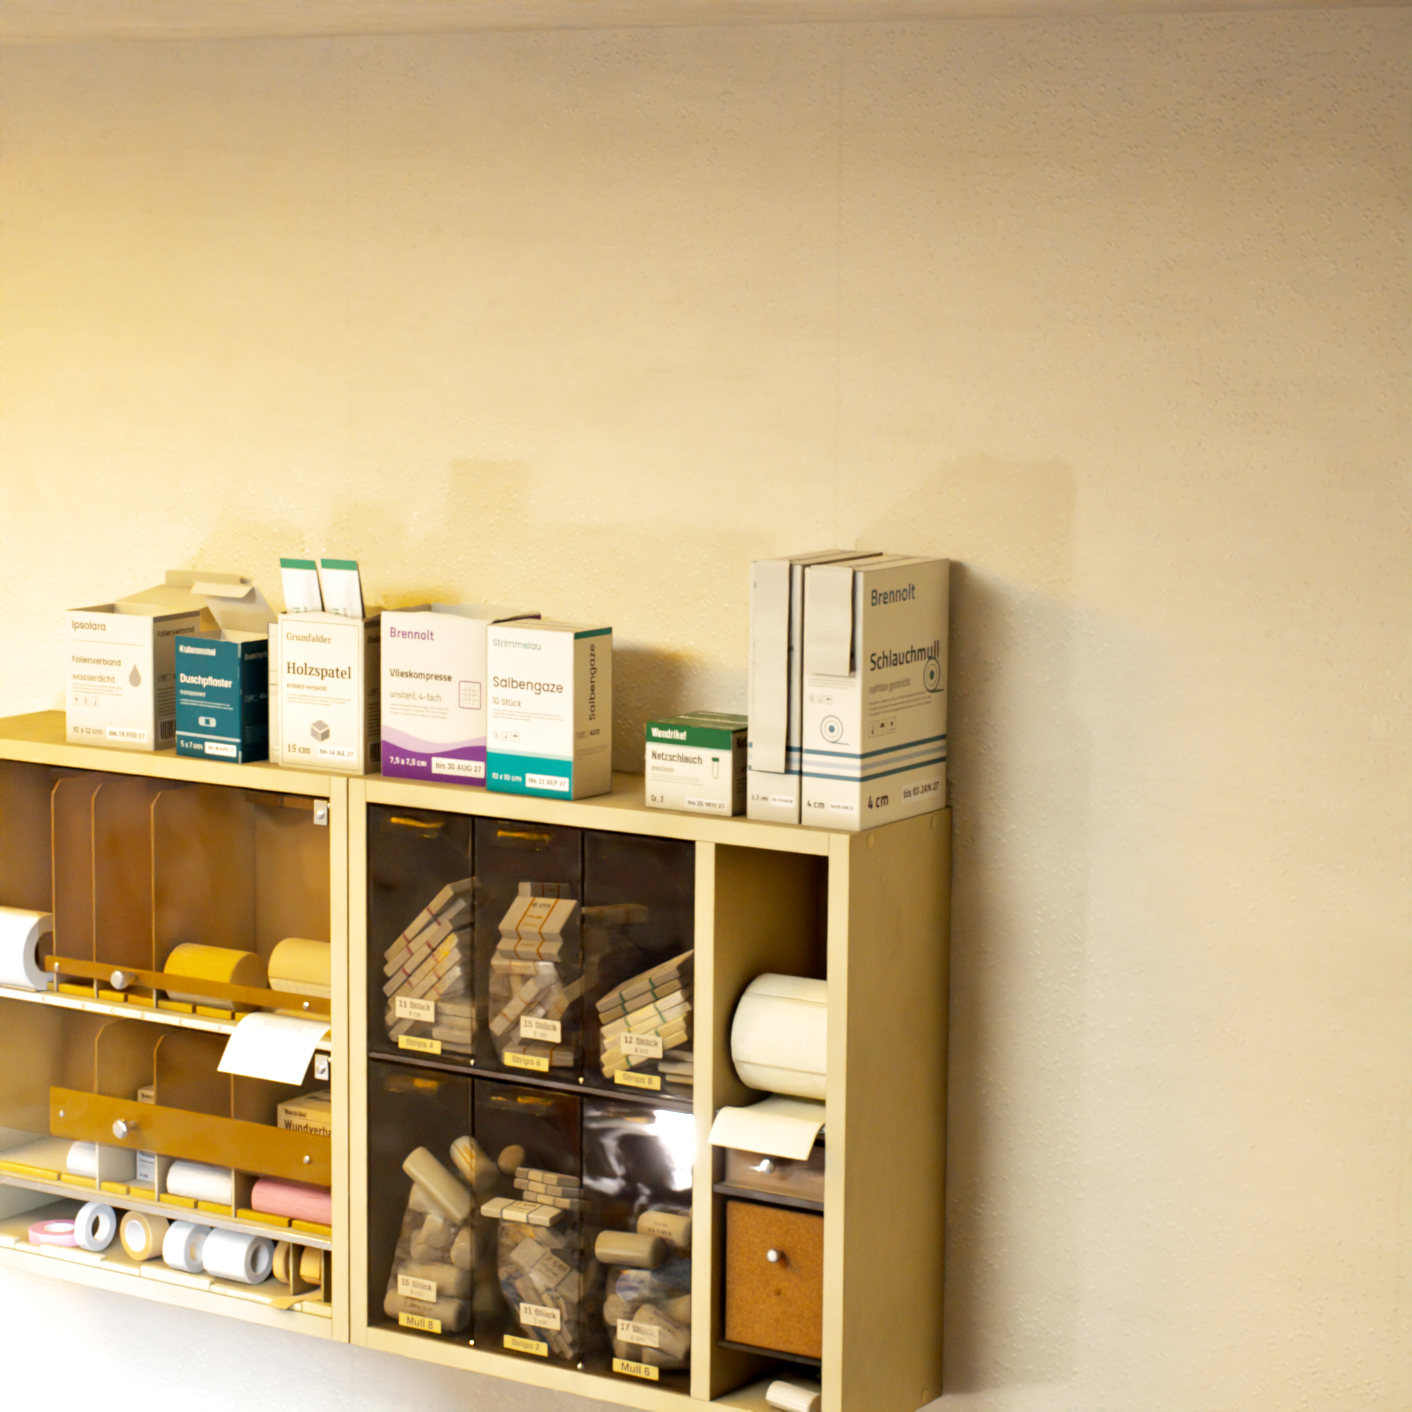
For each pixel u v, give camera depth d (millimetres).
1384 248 2858
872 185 3107
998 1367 3154
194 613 3455
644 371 3255
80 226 3608
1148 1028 3041
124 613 3511
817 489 3167
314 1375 3588
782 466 3185
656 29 3212
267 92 3461
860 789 2991
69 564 3661
